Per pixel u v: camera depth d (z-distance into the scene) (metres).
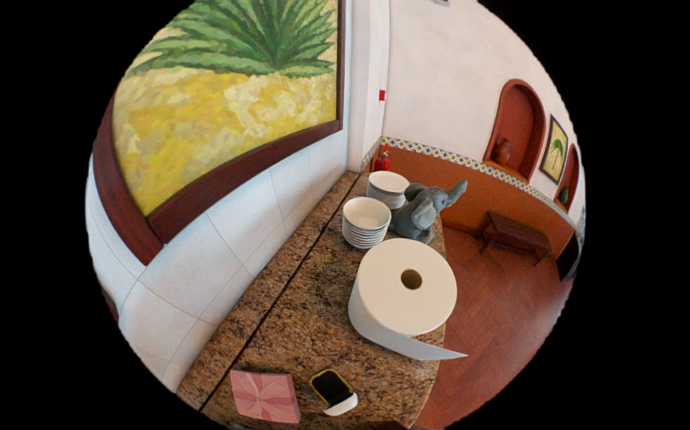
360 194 0.797
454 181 1.470
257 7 0.107
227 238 0.305
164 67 0.061
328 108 0.530
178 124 0.134
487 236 1.582
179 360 0.115
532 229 1.068
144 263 0.102
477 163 1.226
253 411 0.081
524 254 1.230
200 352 0.195
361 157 0.936
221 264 0.296
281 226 0.508
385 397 0.163
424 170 1.570
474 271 1.248
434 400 0.341
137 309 0.072
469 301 1.000
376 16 0.450
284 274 0.444
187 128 0.150
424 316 0.181
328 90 0.485
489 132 0.988
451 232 1.739
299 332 0.310
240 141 0.256
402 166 1.659
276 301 0.383
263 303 0.363
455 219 1.716
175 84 0.097
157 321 0.111
